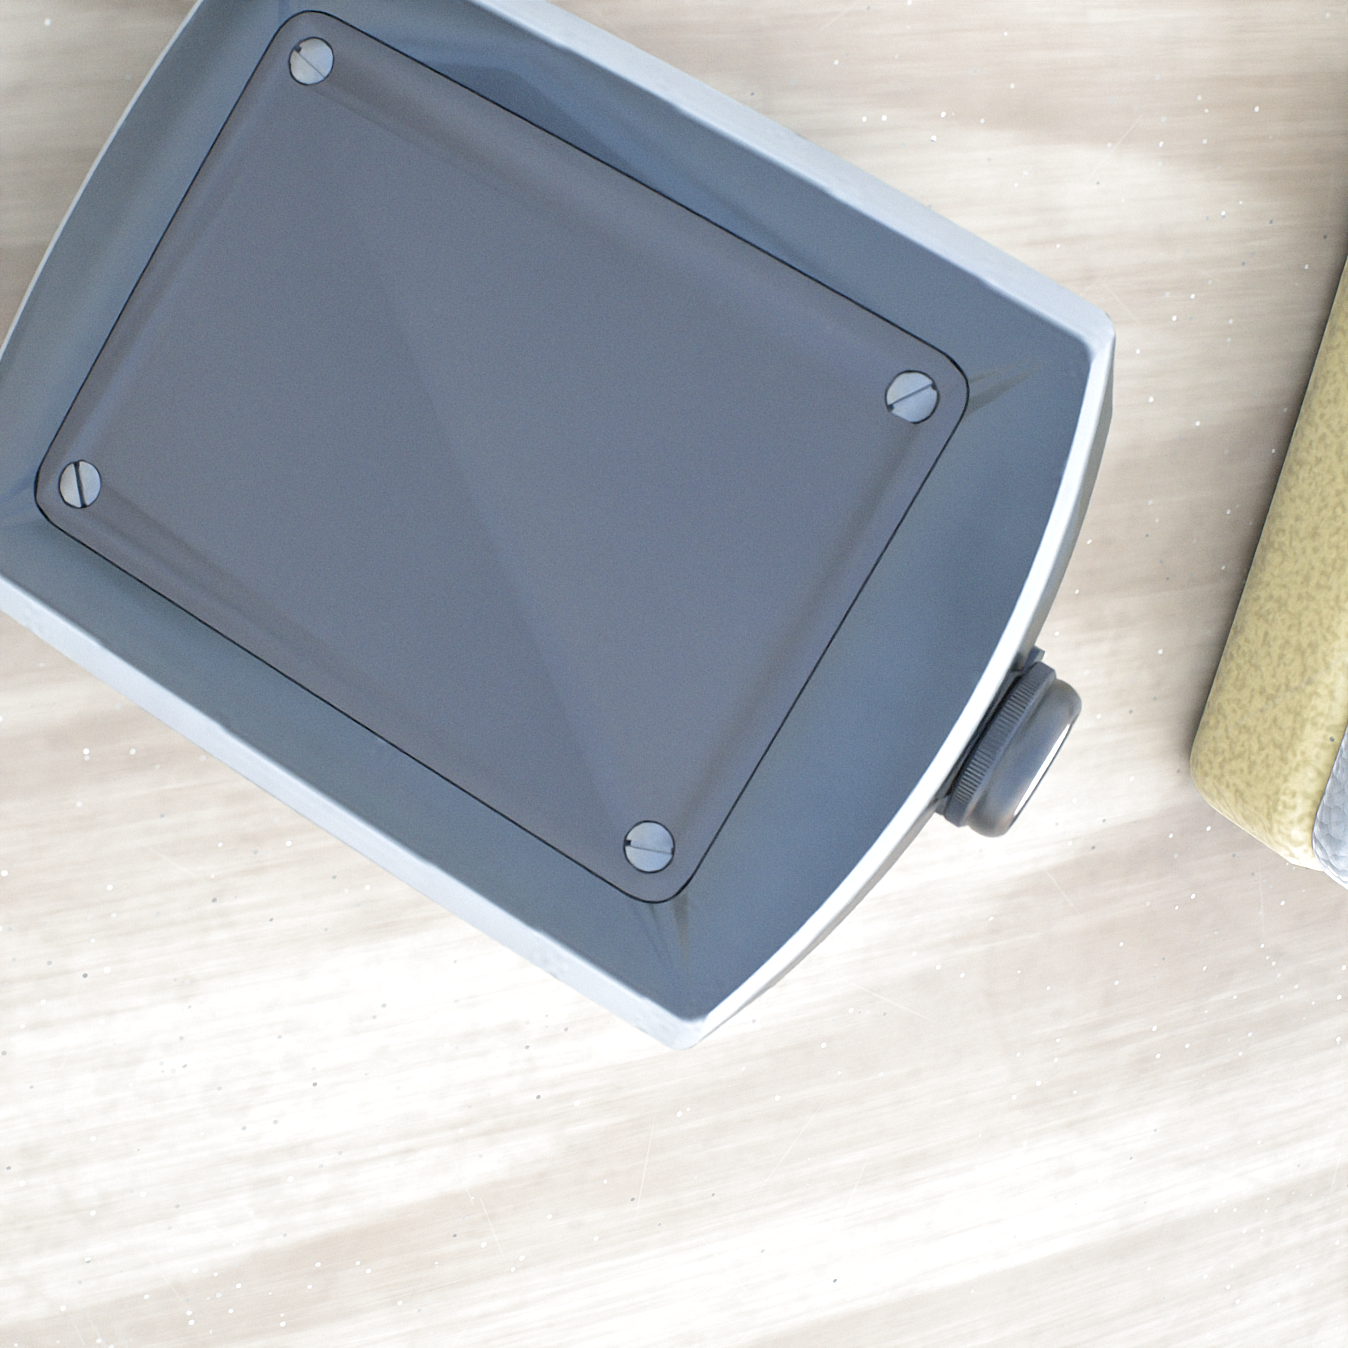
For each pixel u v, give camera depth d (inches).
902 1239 12.56
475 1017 10.87
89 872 9.78
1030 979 12.24
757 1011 11.55
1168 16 10.43
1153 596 11.63
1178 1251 13.58
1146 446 11.27
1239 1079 13.23
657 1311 12.02
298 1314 11.08
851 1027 11.84
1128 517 11.38
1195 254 10.98
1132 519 11.40
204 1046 10.32
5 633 9.24
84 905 9.83
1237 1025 13.05
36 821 9.60
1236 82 10.72
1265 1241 13.90
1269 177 11.00
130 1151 10.36
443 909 10.58
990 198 10.40
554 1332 11.79
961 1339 13.07
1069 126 10.43
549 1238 11.54
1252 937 12.84
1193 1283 13.75
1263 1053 13.24
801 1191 12.12
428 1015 10.76
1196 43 10.55
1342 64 10.93
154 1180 10.47
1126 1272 13.45
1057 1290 13.25
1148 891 12.36
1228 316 11.19
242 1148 10.60
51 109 8.56
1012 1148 12.65
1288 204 11.10
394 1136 10.93
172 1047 10.26
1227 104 10.74
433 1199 11.16
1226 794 11.72
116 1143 10.31
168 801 9.82
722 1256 12.06
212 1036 10.32
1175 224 10.87
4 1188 10.16
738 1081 11.67
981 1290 12.98
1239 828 12.48
